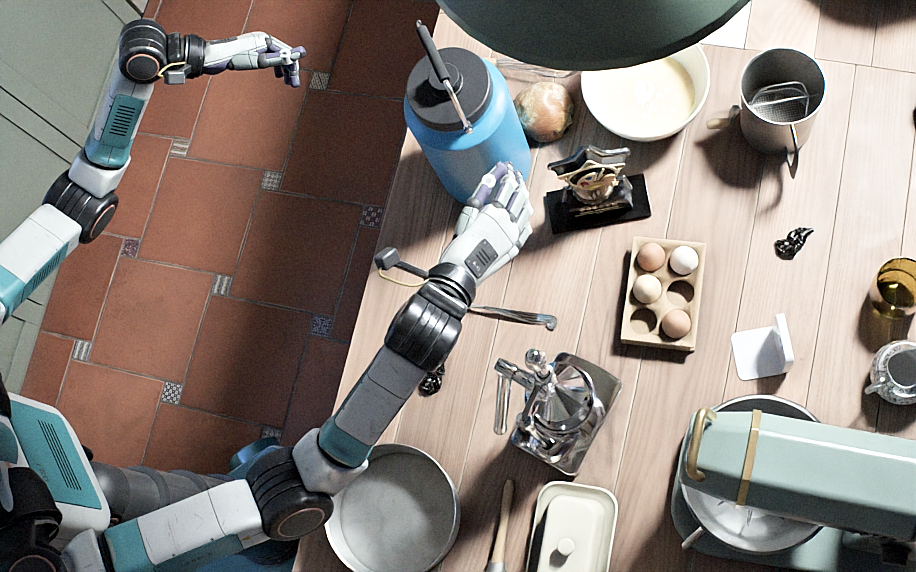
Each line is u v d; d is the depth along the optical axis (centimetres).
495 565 151.6
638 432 154.1
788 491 114.2
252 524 130.4
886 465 112.1
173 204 288.8
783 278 155.5
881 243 153.6
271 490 131.2
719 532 139.1
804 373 151.1
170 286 282.1
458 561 154.7
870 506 111.6
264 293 275.4
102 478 159.9
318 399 264.3
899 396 141.3
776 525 140.5
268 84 292.6
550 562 145.4
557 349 160.1
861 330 150.9
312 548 160.0
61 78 268.2
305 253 275.9
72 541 126.1
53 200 159.0
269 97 291.4
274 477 131.9
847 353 150.5
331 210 277.6
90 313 285.4
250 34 149.4
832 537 140.9
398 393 122.6
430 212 170.7
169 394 273.6
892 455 112.4
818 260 155.0
